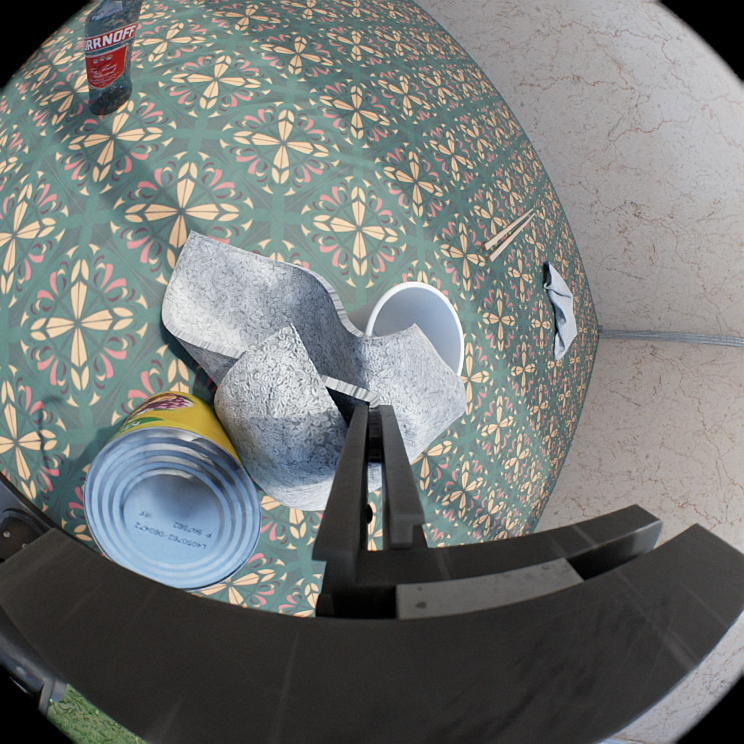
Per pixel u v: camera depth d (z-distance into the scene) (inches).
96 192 4.29
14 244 2.80
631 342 25.83
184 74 4.51
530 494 19.76
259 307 7.45
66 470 4.57
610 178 15.59
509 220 15.02
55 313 4.24
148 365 6.07
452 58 11.79
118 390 5.60
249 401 4.49
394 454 2.27
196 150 5.78
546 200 18.86
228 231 6.90
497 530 17.21
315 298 6.93
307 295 7.08
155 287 5.96
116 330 5.45
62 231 3.90
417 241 10.85
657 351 22.56
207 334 6.70
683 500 13.26
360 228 9.33
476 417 13.98
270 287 7.40
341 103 8.14
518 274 15.69
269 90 6.48
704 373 16.68
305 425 4.11
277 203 7.58
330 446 4.07
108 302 5.22
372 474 8.68
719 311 14.47
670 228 14.33
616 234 19.37
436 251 11.50
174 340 6.44
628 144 11.79
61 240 3.95
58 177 3.23
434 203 11.27
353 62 8.00
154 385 6.21
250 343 7.47
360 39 7.86
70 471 4.65
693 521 11.46
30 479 3.69
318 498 6.67
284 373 4.37
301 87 7.10
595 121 12.25
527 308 16.52
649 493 16.23
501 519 17.28
